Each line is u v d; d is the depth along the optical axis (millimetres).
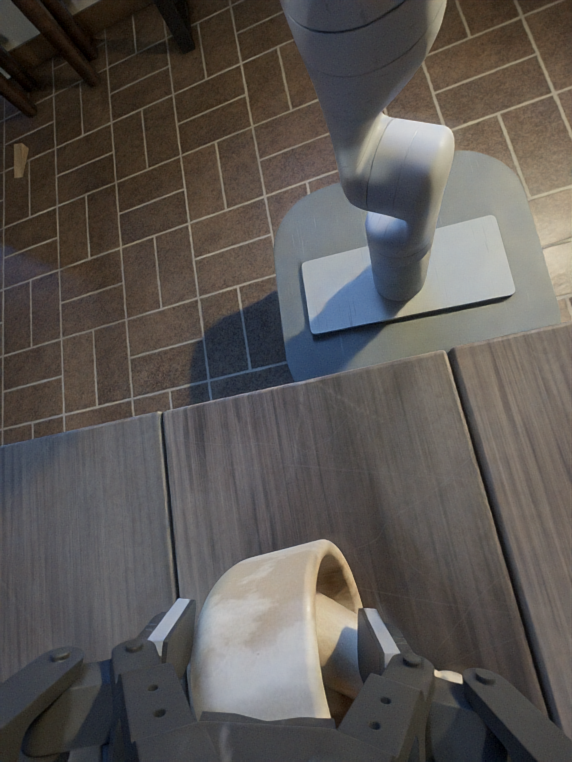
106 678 102
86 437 254
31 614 242
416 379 200
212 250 1164
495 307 624
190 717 75
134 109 1370
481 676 100
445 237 658
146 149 1318
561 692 161
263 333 1065
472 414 190
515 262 628
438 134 350
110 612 227
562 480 174
